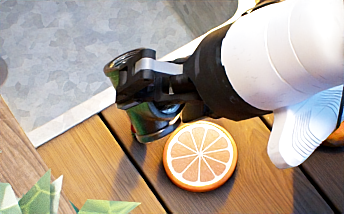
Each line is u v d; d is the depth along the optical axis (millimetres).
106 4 1287
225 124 1005
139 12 1279
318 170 975
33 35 1266
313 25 618
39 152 995
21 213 357
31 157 548
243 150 989
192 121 860
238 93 699
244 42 677
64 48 1254
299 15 630
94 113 1014
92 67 1238
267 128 1002
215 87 714
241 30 686
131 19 1274
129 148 994
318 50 619
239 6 1075
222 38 707
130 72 762
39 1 1294
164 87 787
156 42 1254
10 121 560
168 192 968
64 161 989
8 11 1287
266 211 954
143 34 1261
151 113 827
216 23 1175
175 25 1266
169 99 775
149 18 1273
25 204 366
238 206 958
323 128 710
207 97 727
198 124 997
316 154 984
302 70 640
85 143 999
